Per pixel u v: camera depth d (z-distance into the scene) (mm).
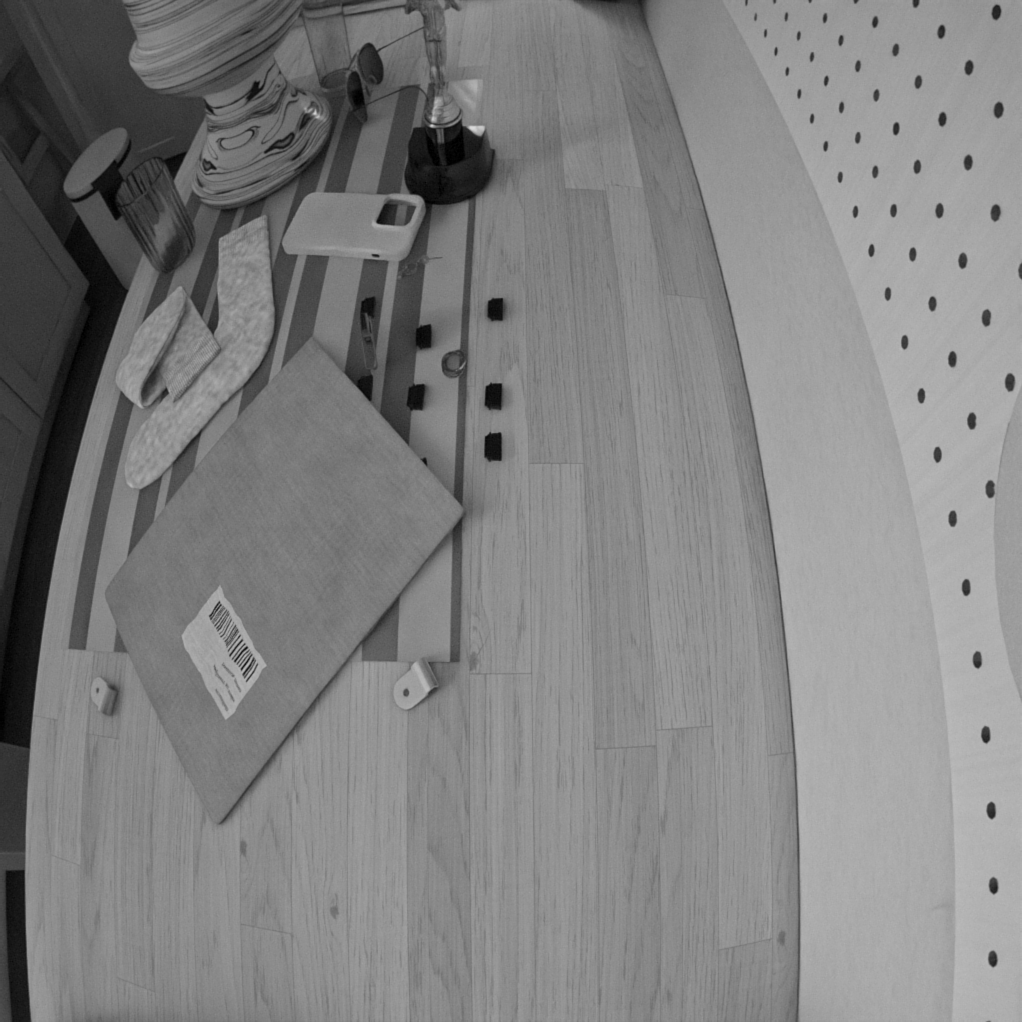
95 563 395
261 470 412
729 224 450
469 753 365
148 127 1493
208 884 333
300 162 502
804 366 342
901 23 152
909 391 204
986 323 150
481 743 367
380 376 439
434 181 476
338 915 333
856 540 290
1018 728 140
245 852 341
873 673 271
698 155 508
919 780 222
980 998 136
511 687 377
